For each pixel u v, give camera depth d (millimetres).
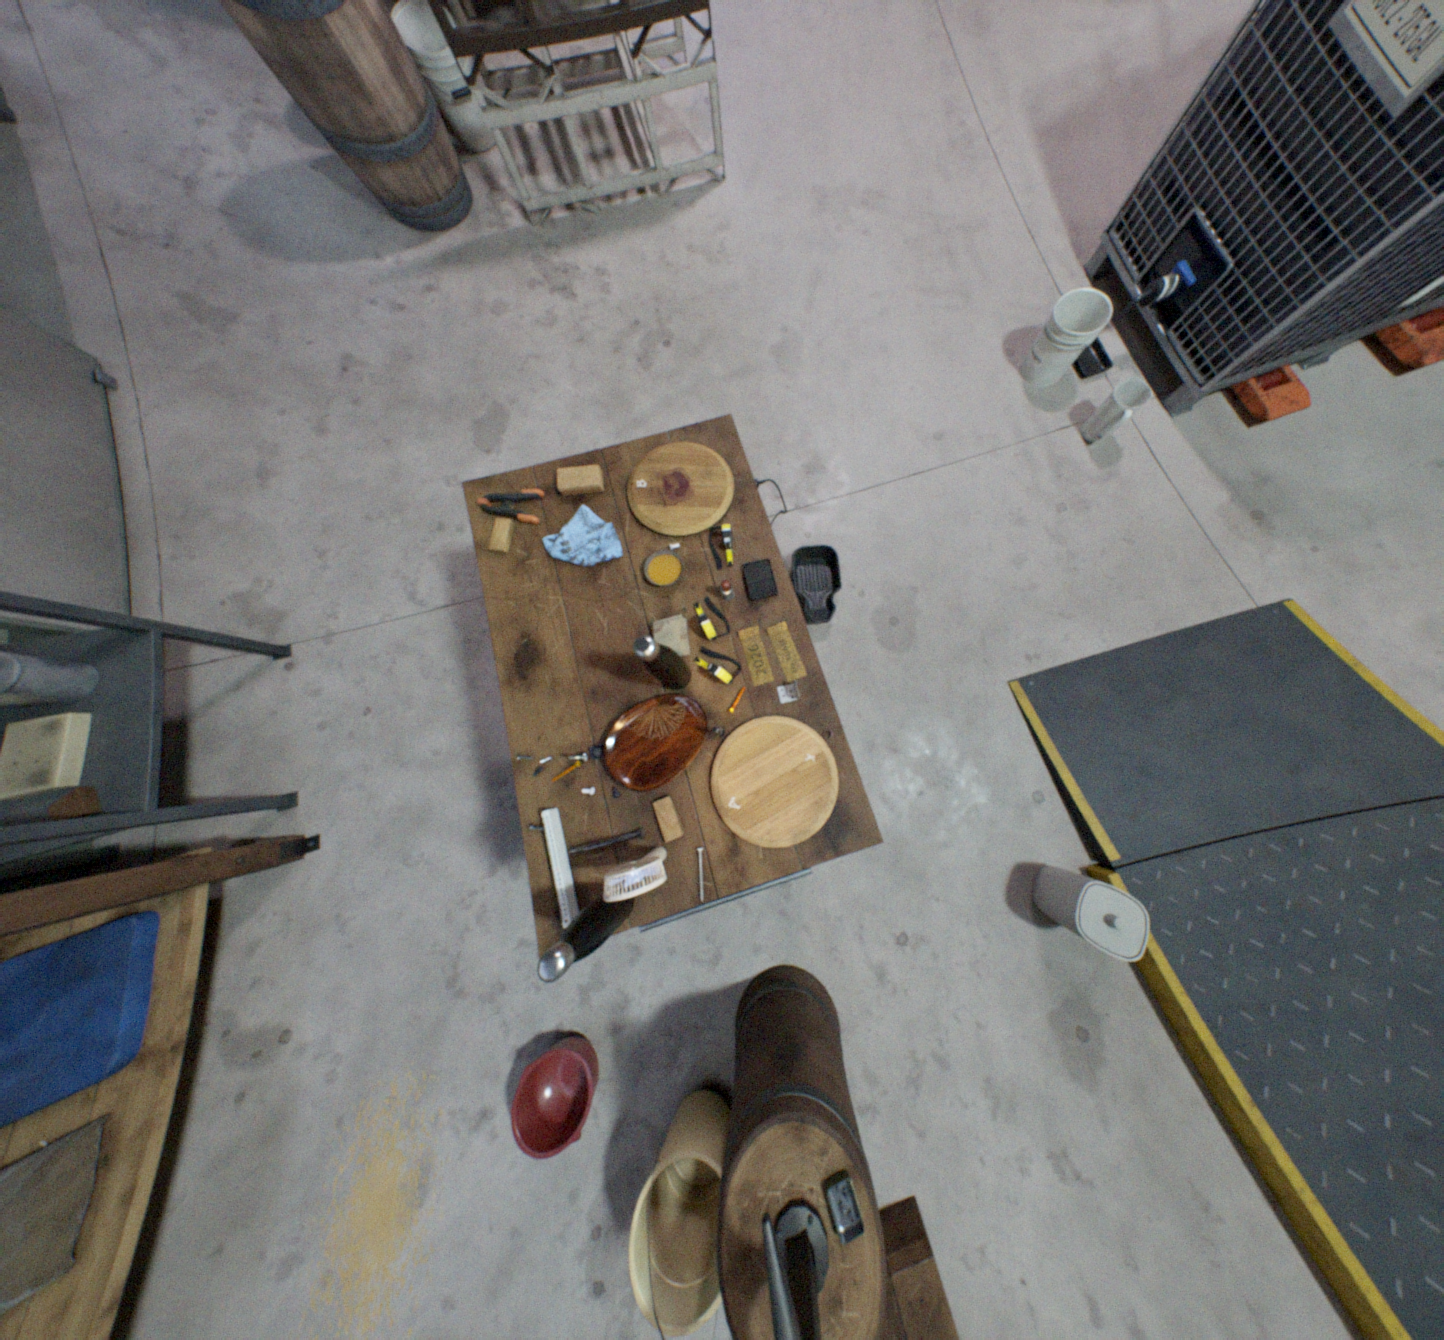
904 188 2366
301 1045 1498
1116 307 2153
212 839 1652
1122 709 1668
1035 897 1507
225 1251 1406
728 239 2322
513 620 980
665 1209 1284
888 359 2128
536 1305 1346
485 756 1699
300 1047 1497
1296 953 1441
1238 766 1586
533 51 2591
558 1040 1471
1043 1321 1323
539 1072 1419
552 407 2096
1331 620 1766
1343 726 1620
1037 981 1484
